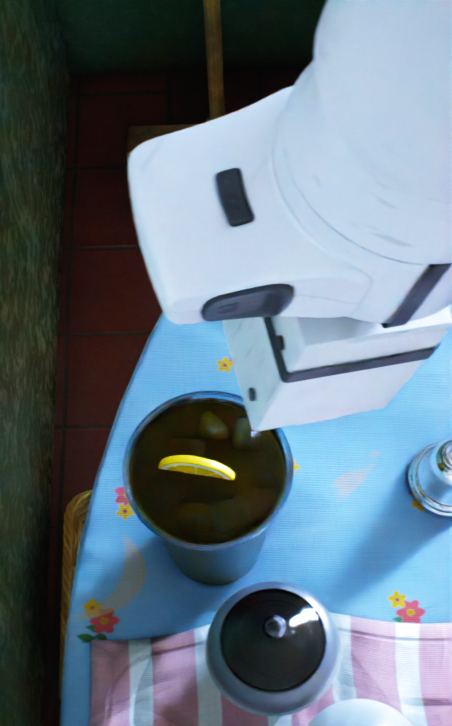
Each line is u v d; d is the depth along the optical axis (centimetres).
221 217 41.5
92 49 205.4
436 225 38.3
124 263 194.0
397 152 35.1
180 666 80.1
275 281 40.8
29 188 166.3
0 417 142.2
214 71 179.5
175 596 82.4
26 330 161.1
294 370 47.7
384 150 35.3
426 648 80.2
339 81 35.2
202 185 41.9
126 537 84.3
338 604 81.9
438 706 78.5
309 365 47.6
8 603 142.9
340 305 42.4
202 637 81.0
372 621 81.1
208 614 81.8
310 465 86.3
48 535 173.4
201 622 81.6
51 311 182.7
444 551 83.3
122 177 201.3
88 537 84.4
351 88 34.8
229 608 73.8
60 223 194.3
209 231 41.3
